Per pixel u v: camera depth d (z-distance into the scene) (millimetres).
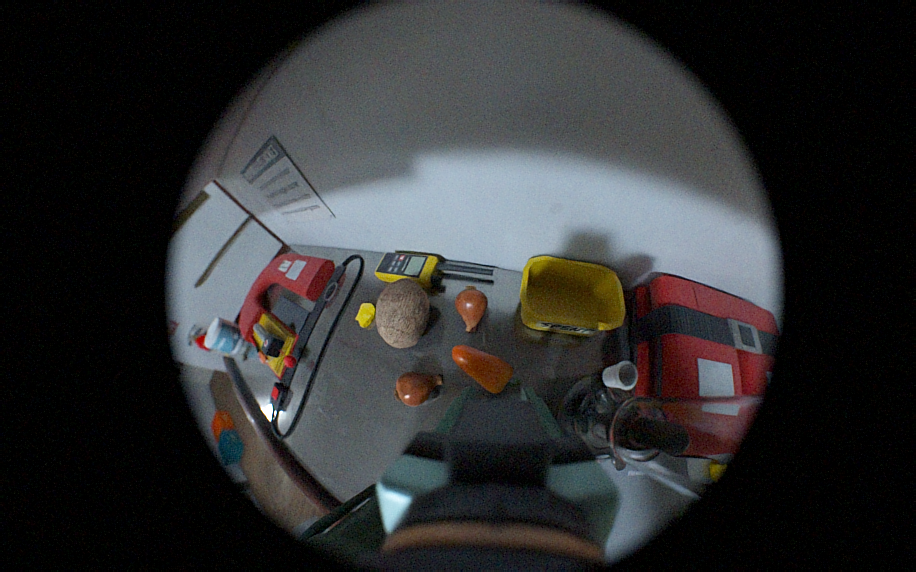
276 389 236
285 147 165
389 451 197
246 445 740
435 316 301
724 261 130
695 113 53
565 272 257
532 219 216
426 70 91
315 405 236
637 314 221
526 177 168
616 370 87
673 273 193
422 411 227
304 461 179
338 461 185
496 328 278
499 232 255
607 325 187
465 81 97
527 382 231
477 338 274
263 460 694
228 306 708
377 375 260
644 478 116
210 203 489
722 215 96
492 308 295
